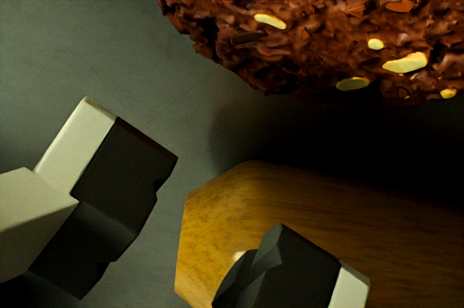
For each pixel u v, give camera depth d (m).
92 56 0.232
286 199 0.232
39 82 0.242
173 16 0.210
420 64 0.205
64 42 0.230
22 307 0.330
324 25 0.201
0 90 0.246
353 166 0.252
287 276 0.131
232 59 0.214
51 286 0.317
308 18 0.200
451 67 0.207
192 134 0.250
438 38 0.201
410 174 0.252
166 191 0.270
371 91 0.219
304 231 0.228
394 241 0.231
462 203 0.248
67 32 0.227
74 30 0.226
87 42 0.229
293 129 0.244
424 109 0.233
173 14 0.210
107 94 0.242
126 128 0.132
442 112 0.233
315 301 0.131
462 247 0.233
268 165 0.242
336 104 0.235
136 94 0.241
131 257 0.298
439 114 0.233
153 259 0.298
